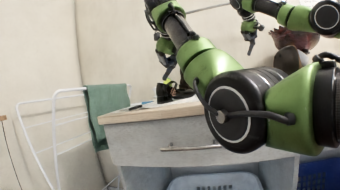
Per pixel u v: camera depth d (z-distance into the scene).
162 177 0.888
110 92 0.784
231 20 0.855
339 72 0.095
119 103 0.836
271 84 0.150
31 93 0.786
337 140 0.091
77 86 1.165
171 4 0.300
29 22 0.777
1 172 0.532
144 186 0.678
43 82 0.876
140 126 0.479
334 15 0.276
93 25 1.128
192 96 0.680
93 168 1.180
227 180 0.868
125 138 0.500
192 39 0.257
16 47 0.699
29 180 0.669
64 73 1.053
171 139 0.455
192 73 0.236
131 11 1.025
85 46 1.170
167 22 0.316
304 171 0.728
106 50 1.114
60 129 0.959
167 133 0.456
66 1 1.079
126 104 0.908
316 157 0.761
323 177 0.682
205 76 0.212
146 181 0.705
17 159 0.635
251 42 0.673
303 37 0.524
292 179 0.385
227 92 0.166
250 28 0.605
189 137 0.439
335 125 0.087
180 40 0.285
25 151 0.692
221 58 0.218
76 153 1.051
